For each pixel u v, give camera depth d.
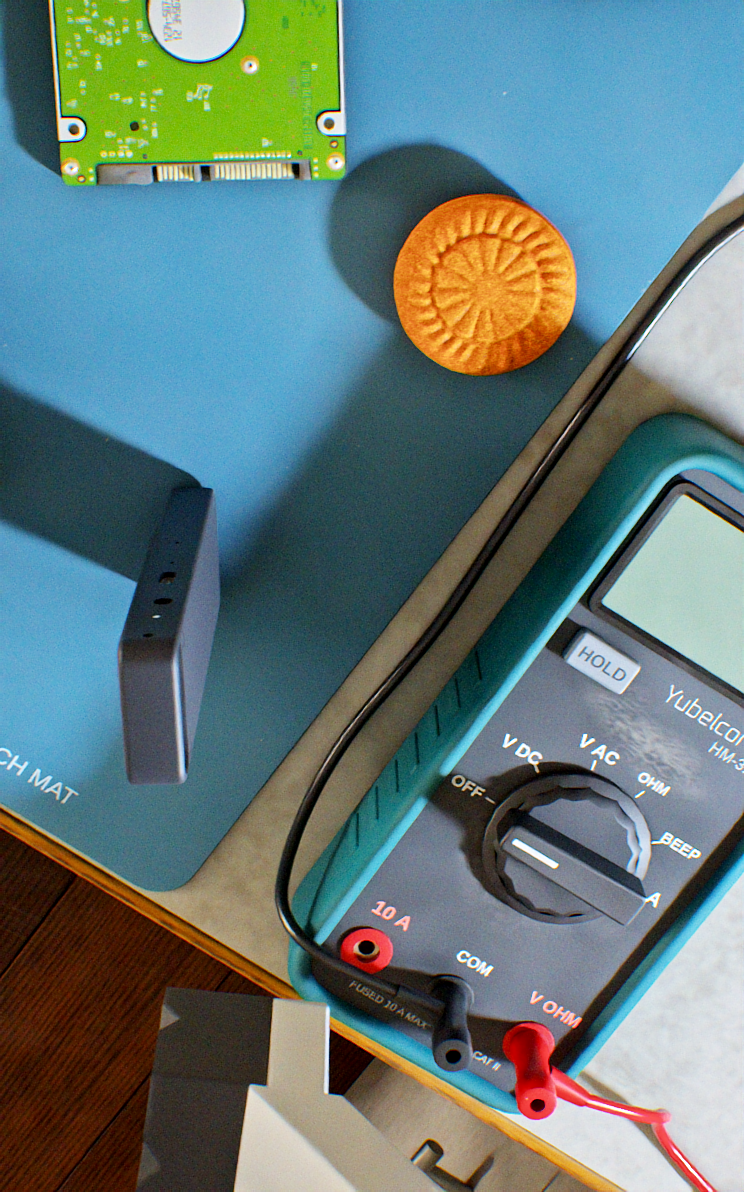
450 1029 0.517
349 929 0.536
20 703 0.551
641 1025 0.588
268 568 0.539
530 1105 0.521
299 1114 0.162
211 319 0.516
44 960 1.414
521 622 0.515
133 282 0.513
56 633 0.544
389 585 0.540
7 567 0.538
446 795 0.523
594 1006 0.544
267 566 0.538
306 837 0.567
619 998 0.541
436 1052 0.514
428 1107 1.199
